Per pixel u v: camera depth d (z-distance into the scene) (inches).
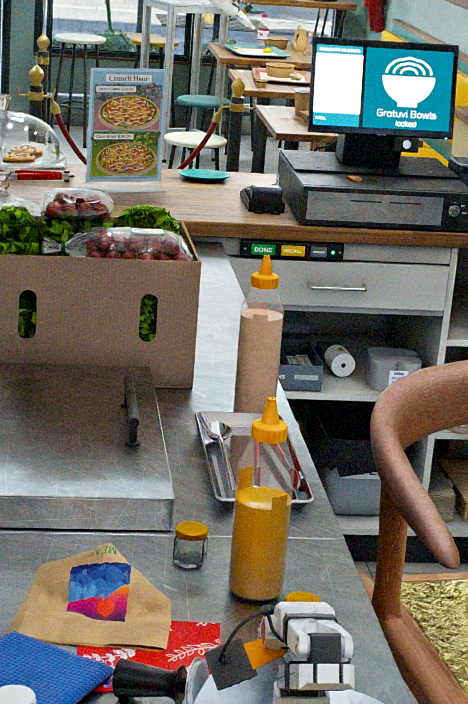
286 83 294.85
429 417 108.42
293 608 58.82
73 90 394.21
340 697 64.83
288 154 158.94
